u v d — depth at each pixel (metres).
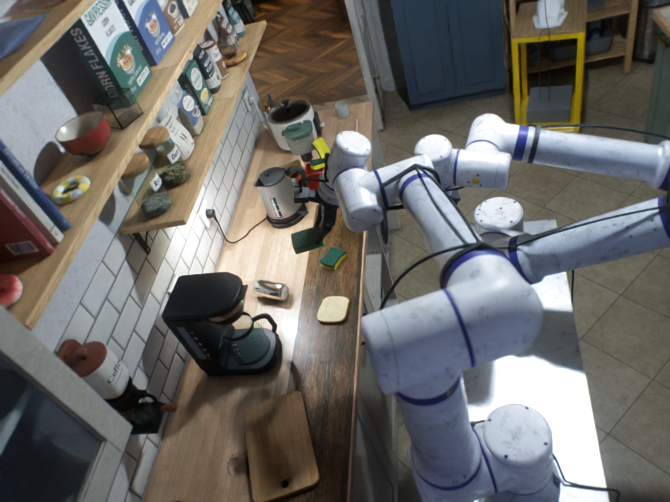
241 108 2.694
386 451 2.069
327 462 1.499
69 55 1.513
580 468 1.442
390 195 1.337
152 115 1.479
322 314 1.864
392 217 3.337
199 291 1.635
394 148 4.032
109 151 1.371
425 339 0.825
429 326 0.830
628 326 2.532
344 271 1.999
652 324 2.508
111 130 1.456
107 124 1.354
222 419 1.688
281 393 1.698
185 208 1.607
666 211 1.348
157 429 1.489
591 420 1.521
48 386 0.880
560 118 3.469
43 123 1.384
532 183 3.379
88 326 1.444
